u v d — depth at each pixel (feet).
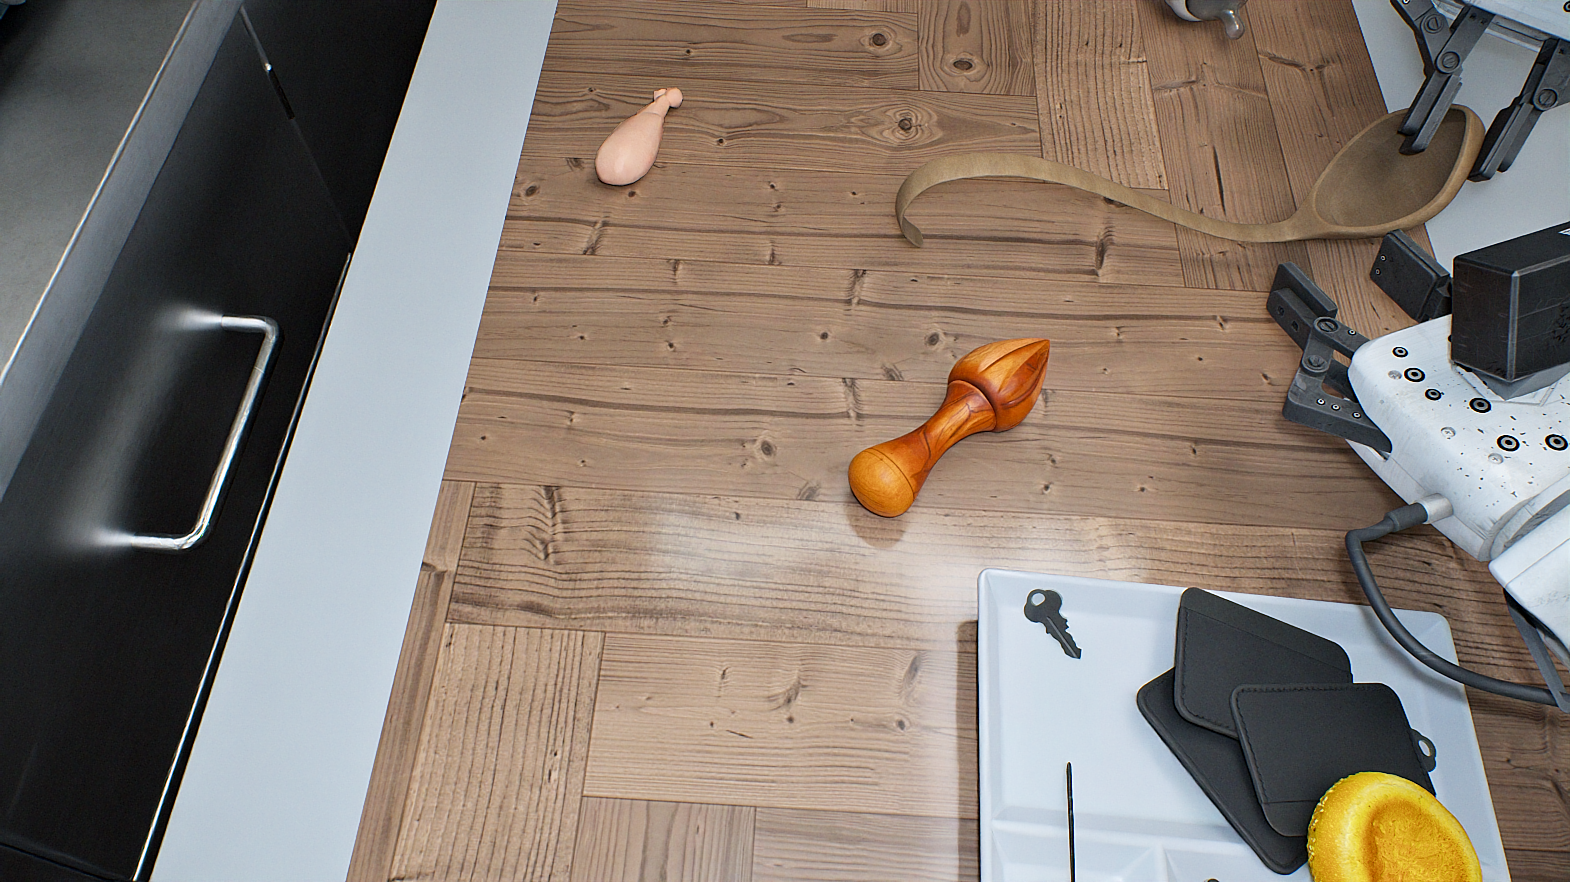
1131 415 2.107
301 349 2.743
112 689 2.060
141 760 2.169
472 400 2.094
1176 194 2.402
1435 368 1.579
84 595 1.960
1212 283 2.277
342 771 1.738
